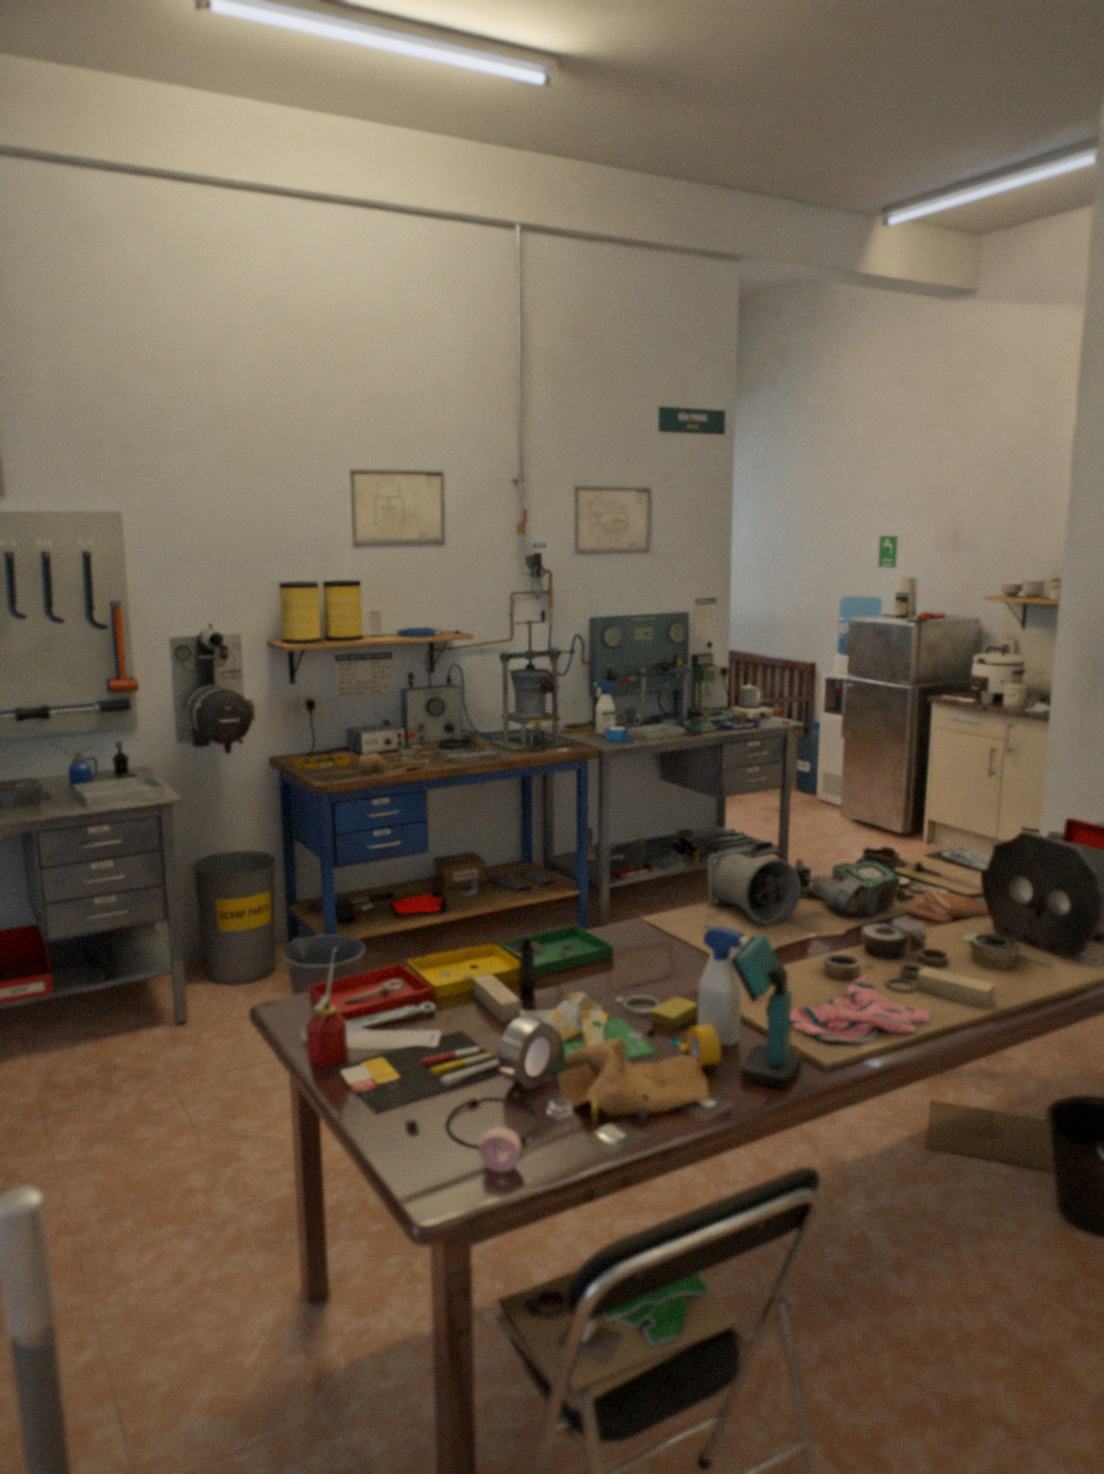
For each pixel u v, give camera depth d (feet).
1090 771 13.703
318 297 14.872
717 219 17.609
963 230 20.299
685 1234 5.446
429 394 15.896
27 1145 10.930
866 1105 11.583
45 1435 5.287
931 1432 7.422
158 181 13.653
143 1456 7.269
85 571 13.905
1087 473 13.332
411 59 12.682
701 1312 6.490
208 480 14.545
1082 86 13.592
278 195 14.395
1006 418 20.570
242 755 15.389
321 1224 8.580
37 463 13.495
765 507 26.484
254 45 12.287
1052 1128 9.606
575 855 18.151
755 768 17.765
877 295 22.892
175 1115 11.470
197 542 14.606
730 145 15.643
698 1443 7.345
